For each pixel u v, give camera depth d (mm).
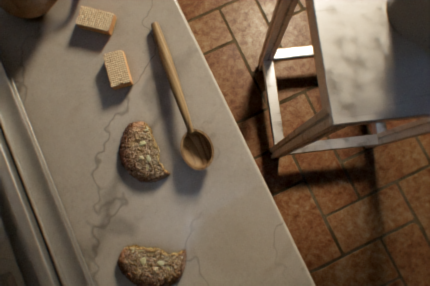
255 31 1454
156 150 476
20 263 507
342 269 1315
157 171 475
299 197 1354
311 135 761
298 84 1420
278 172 1369
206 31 1455
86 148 491
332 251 1325
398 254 1322
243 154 488
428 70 631
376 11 648
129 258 457
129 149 478
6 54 511
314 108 1406
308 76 1424
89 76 506
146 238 472
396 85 627
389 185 1361
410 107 621
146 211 477
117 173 485
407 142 1383
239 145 490
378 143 1244
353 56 635
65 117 497
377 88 626
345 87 627
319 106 1406
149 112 497
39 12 482
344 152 1378
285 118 1400
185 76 505
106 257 469
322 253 1324
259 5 1472
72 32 516
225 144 490
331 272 1314
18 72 507
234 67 1432
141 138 479
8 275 502
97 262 468
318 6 650
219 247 470
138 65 508
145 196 480
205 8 1470
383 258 1320
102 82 504
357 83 628
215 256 468
